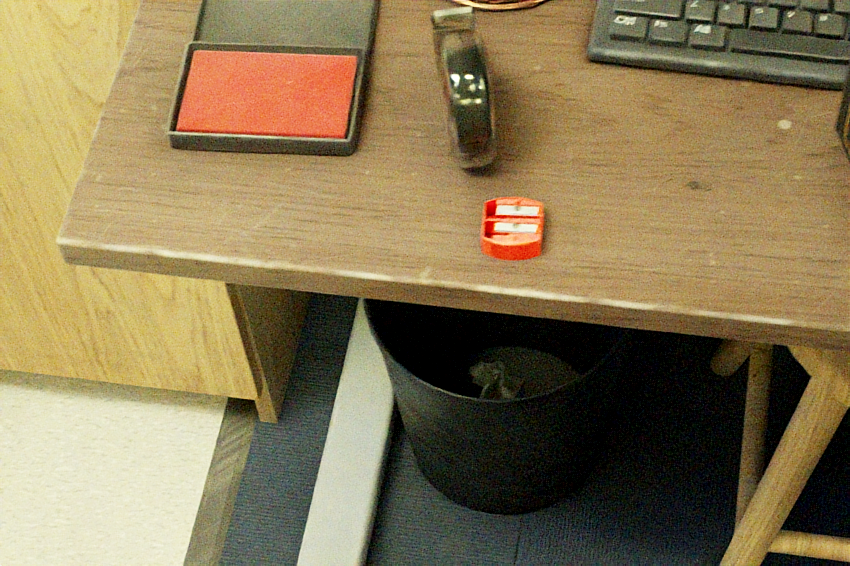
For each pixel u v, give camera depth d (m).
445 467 1.617
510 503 1.650
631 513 1.673
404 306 1.638
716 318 0.940
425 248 0.974
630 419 1.729
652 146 1.003
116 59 1.255
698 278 0.951
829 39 1.014
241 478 1.721
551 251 0.967
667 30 1.026
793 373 1.746
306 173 1.009
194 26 1.067
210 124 1.016
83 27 1.230
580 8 1.065
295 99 1.022
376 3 1.070
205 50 1.054
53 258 1.512
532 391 1.749
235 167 1.015
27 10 1.225
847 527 1.650
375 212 0.990
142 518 1.704
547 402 1.465
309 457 1.729
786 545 1.441
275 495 1.708
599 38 1.034
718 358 1.724
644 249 0.964
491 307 0.971
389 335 1.612
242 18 1.075
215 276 0.995
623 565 1.644
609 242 0.968
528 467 1.577
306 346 1.801
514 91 1.032
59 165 1.386
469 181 0.998
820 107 1.011
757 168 0.990
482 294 0.961
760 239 0.963
